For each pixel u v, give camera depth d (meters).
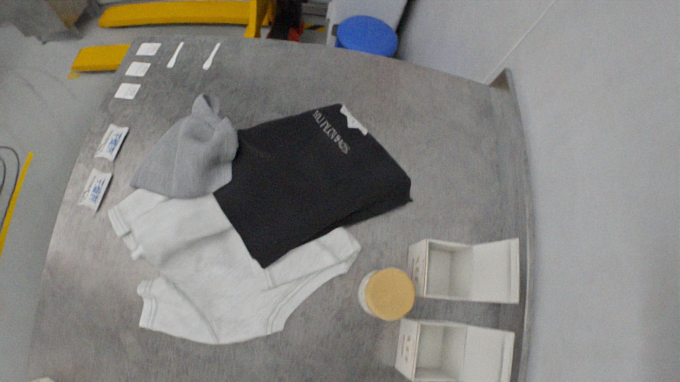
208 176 0.331
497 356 0.219
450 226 0.345
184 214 0.310
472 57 0.487
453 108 0.386
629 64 0.160
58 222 0.344
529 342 0.265
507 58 0.371
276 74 0.394
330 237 0.331
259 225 0.327
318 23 1.360
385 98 0.387
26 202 1.133
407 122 0.378
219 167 0.336
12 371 0.953
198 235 0.309
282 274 0.328
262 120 0.376
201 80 0.392
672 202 0.128
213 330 0.312
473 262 0.283
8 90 1.303
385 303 0.281
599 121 0.206
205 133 0.340
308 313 0.322
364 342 0.315
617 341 0.163
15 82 1.315
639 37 0.142
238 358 0.310
